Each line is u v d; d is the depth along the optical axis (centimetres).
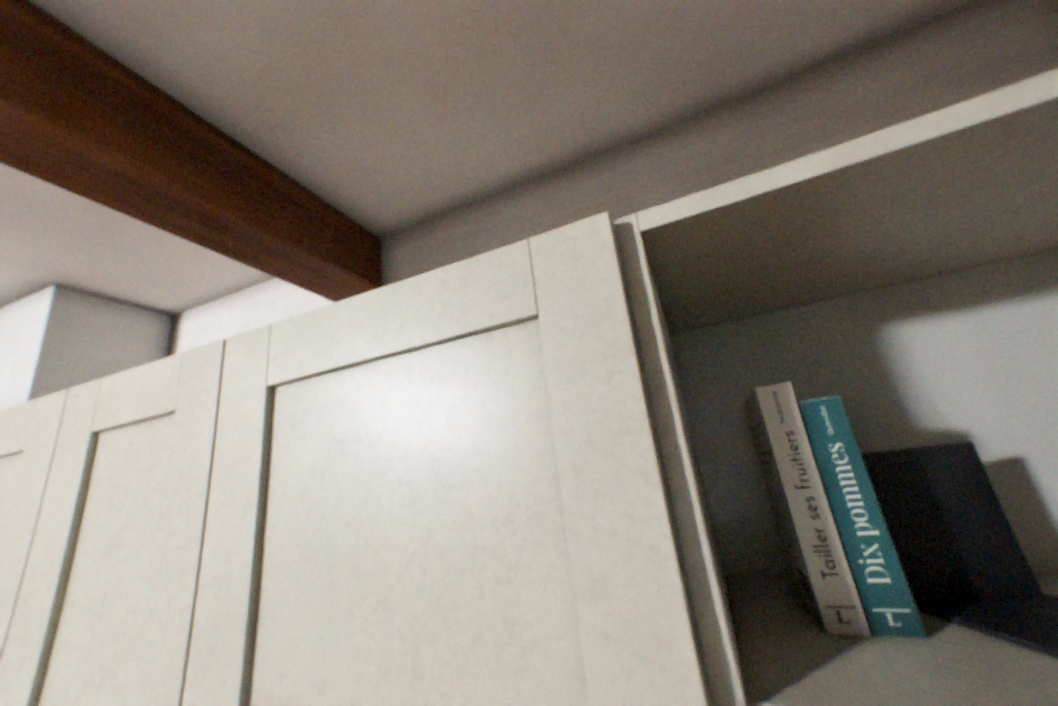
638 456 27.9
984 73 56.0
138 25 49.1
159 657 40.3
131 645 43.2
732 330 58.6
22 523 54.0
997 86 55.1
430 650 31.3
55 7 47.1
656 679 24.8
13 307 99.6
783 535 43.6
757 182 31.0
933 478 39.3
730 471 54.8
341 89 58.3
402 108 62.1
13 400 89.5
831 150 29.6
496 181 79.0
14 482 58.5
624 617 26.1
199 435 45.6
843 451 35.5
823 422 36.5
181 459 45.8
